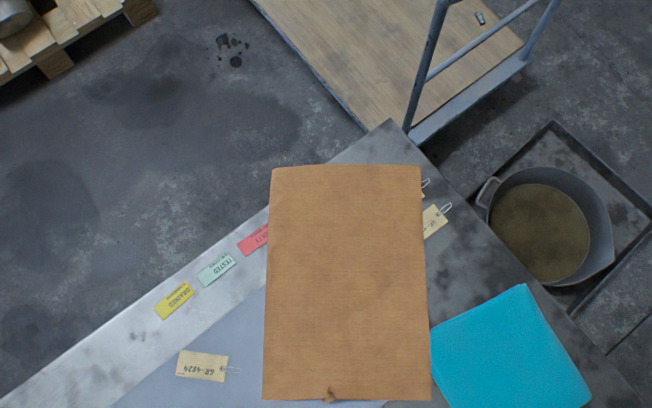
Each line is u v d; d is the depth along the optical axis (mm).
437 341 780
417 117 1688
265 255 830
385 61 1750
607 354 1655
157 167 1839
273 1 1822
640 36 2002
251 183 1822
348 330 789
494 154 1855
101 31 2007
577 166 1838
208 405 758
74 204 1798
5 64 1803
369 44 1770
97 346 787
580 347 788
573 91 1931
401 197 856
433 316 801
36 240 1759
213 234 1767
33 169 1836
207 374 769
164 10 2036
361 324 793
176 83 1940
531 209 1784
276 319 794
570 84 1940
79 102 1915
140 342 789
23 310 1690
